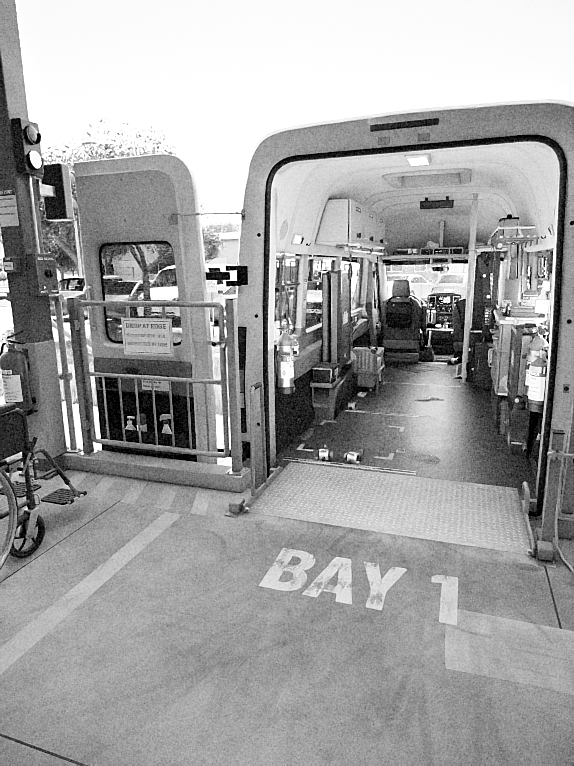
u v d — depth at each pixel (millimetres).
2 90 2793
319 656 1720
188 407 3039
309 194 3579
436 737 1419
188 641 1799
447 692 1567
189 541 2455
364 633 1824
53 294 3104
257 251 3021
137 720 1488
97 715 1507
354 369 5266
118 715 1506
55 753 1391
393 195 5207
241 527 2579
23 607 1995
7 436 2172
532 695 1552
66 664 1703
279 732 1442
